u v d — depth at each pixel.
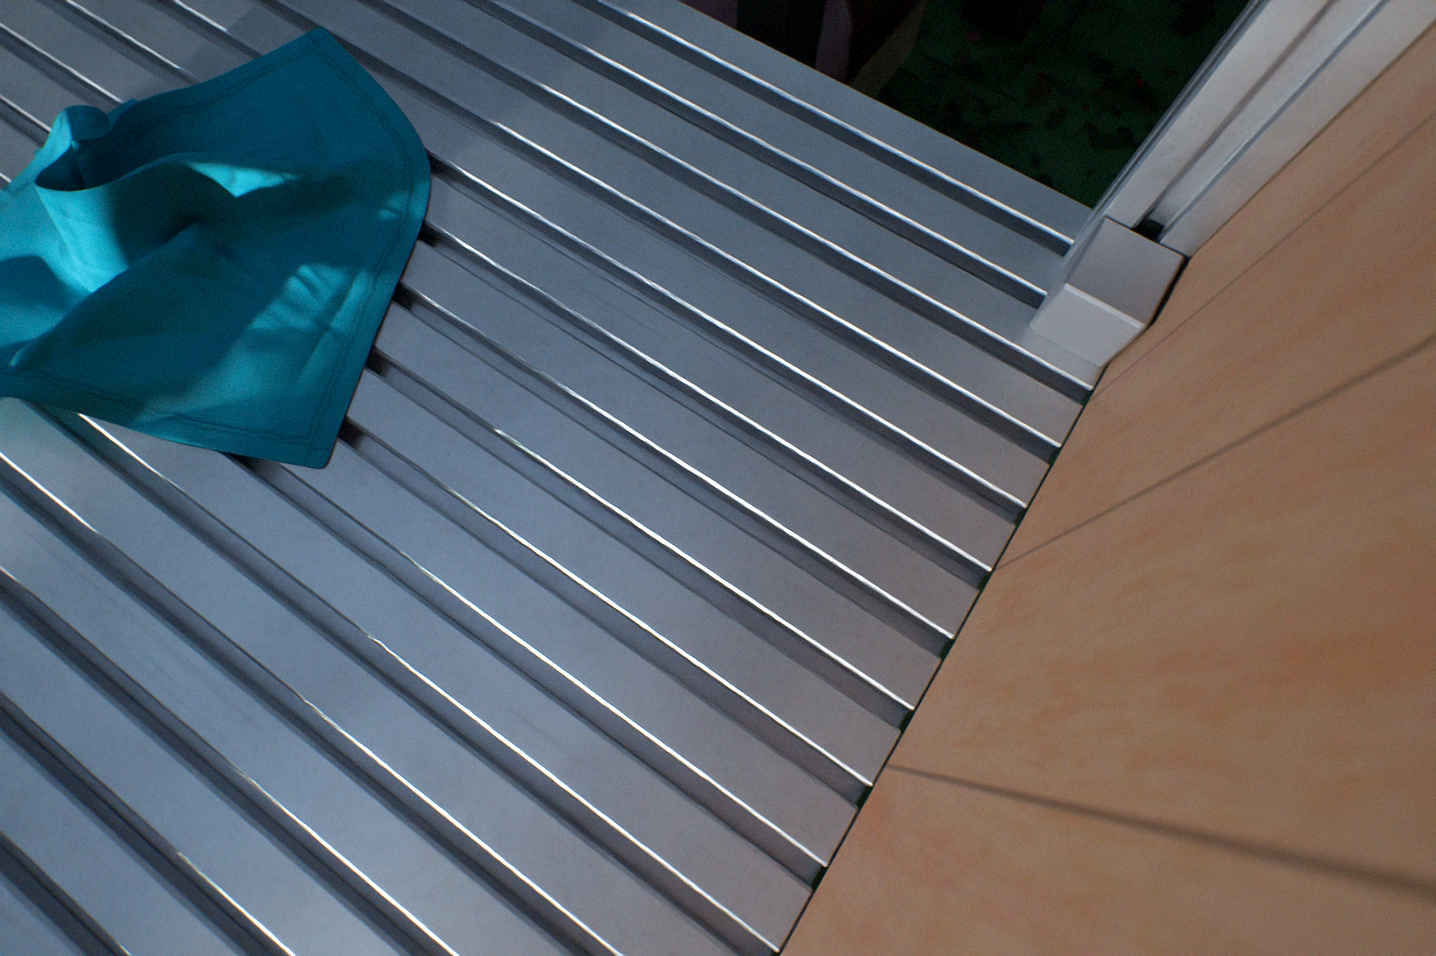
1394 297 0.138
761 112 0.374
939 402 0.323
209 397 0.325
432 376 0.329
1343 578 0.106
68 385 0.305
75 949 0.260
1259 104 0.252
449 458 0.317
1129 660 0.150
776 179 0.361
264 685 0.299
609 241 0.351
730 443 0.318
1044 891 0.129
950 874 0.168
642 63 0.385
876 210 0.359
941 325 0.348
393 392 0.327
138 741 0.281
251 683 0.295
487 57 0.389
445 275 0.345
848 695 0.285
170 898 0.264
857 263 0.348
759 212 0.360
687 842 0.269
